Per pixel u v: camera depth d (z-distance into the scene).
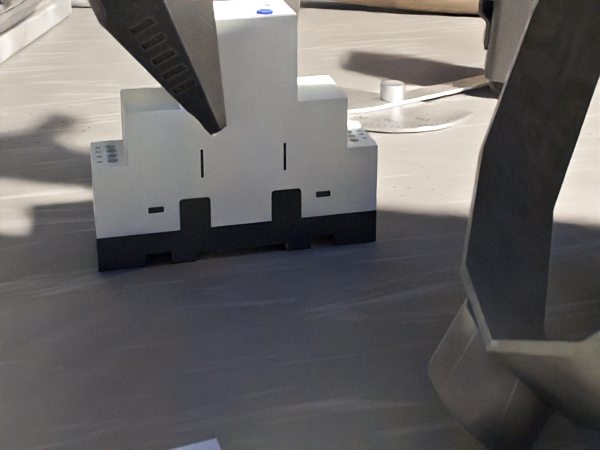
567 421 0.284
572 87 0.325
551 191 0.316
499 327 0.256
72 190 0.444
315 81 0.396
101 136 0.511
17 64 0.638
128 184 0.364
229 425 0.282
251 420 0.284
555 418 0.286
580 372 0.210
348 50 0.673
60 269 0.372
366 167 0.385
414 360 0.313
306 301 0.349
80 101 0.566
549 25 0.325
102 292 0.356
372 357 0.315
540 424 0.259
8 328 0.333
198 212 0.373
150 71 0.341
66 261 0.379
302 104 0.373
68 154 0.486
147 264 0.376
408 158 0.481
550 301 0.349
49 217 0.417
